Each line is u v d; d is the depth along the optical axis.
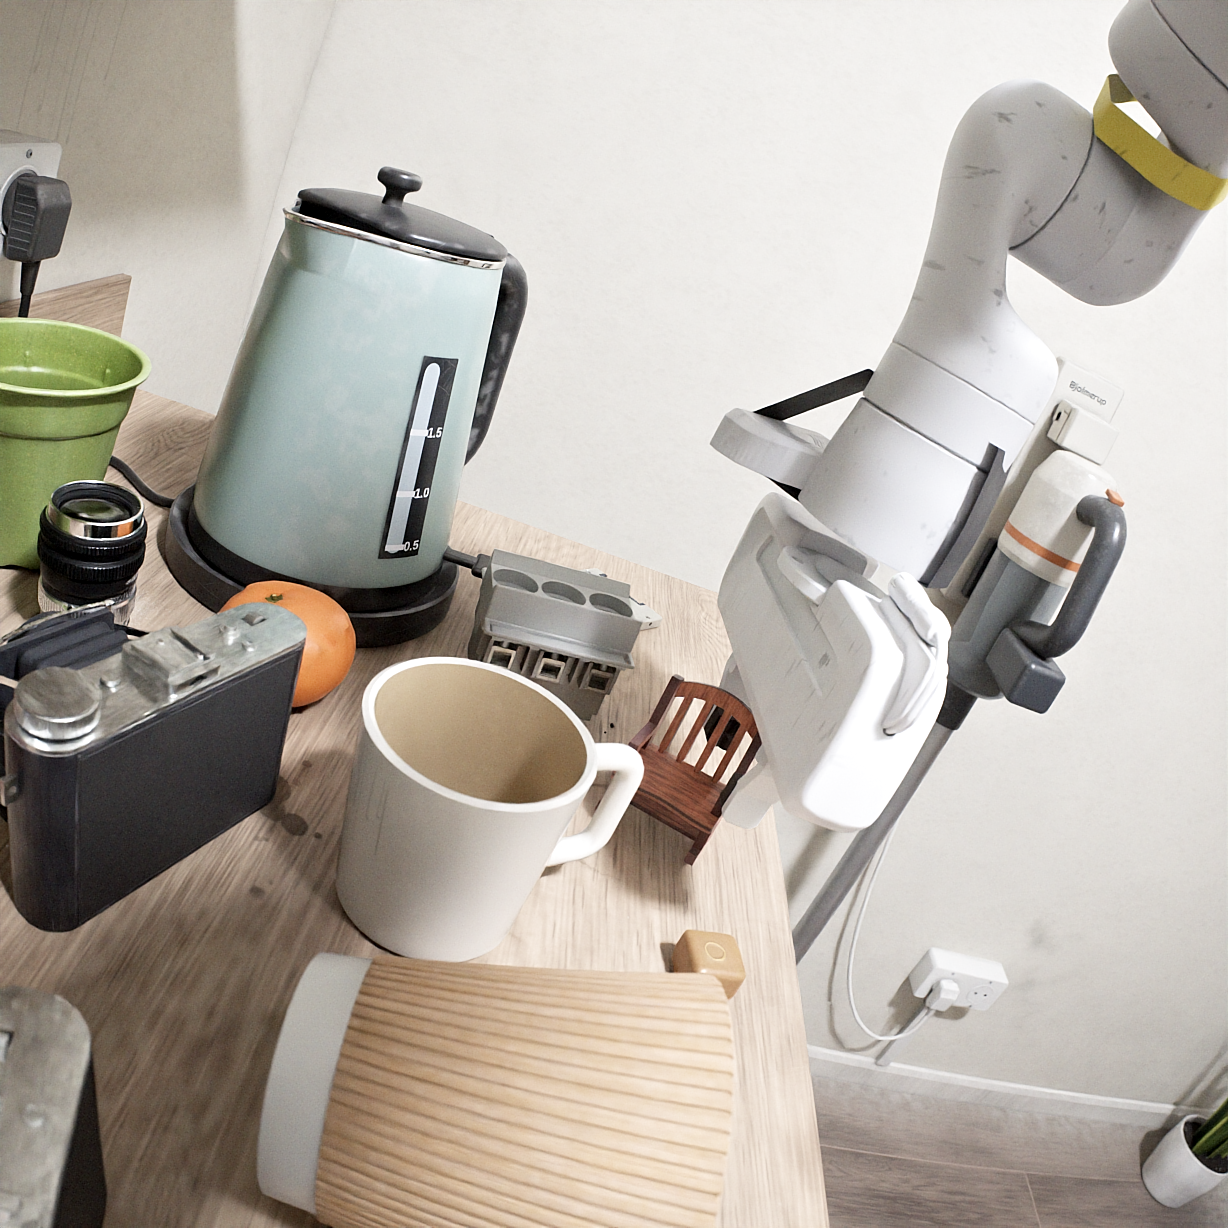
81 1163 0.160
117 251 0.640
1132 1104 1.495
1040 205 0.310
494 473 1.035
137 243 0.666
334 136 0.881
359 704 0.454
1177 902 1.273
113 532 0.370
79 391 0.385
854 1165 1.287
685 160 0.882
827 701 0.338
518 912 0.342
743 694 0.469
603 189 0.898
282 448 0.447
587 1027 0.215
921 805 1.202
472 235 0.453
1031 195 0.306
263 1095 0.255
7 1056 0.156
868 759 0.325
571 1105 0.199
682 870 0.432
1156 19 0.241
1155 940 1.309
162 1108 0.236
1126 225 0.307
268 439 0.447
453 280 0.438
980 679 0.962
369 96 0.862
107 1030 0.250
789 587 0.422
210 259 0.817
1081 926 1.295
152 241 0.689
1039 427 0.953
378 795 0.297
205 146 0.706
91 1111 0.170
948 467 0.347
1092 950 1.318
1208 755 1.154
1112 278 0.324
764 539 0.471
